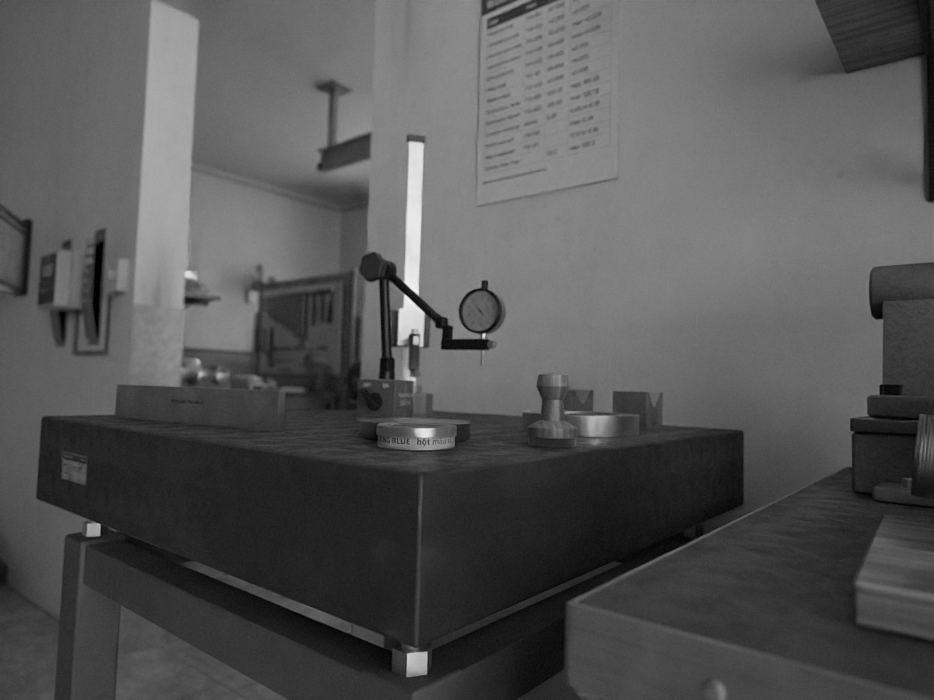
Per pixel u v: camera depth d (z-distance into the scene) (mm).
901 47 781
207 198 7531
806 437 853
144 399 751
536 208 1156
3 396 3040
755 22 931
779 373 880
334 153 5373
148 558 683
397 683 404
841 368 833
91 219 2488
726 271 934
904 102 808
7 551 2860
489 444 551
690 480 695
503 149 1208
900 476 563
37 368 2767
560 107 1132
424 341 1097
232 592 582
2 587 2798
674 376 973
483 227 1231
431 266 1313
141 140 2244
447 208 1295
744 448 902
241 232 7868
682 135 990
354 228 8893
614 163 1057
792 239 880
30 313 2871
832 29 746
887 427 567
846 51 793
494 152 1221
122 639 2147
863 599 250
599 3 1095
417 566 364
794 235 879
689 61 991
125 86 2363
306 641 478
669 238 993
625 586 295
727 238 936
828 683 208
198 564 2543
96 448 654
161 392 732
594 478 526
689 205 976
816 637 239
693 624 249
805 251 869
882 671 211
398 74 1415
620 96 1063
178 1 2284
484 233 1229
